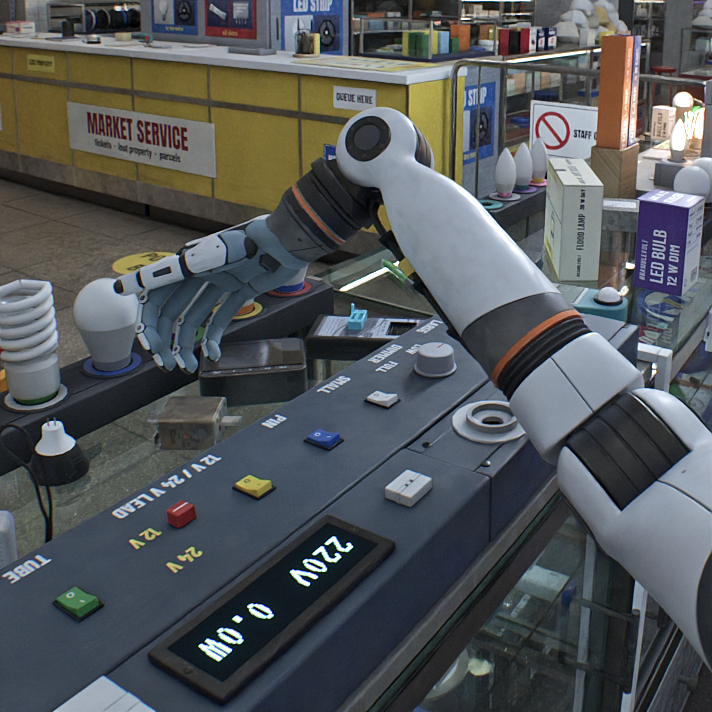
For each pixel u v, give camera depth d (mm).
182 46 4517
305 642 383
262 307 889
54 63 4612
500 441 584
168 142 4251
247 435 569
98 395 685
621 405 501
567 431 511
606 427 489
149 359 752
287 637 378
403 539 469
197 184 4209
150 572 421
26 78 4766
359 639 416
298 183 630
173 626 384
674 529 372
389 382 662
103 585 405
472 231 580
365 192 632
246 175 4035
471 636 530
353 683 415
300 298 926
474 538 529
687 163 1619
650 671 1185
